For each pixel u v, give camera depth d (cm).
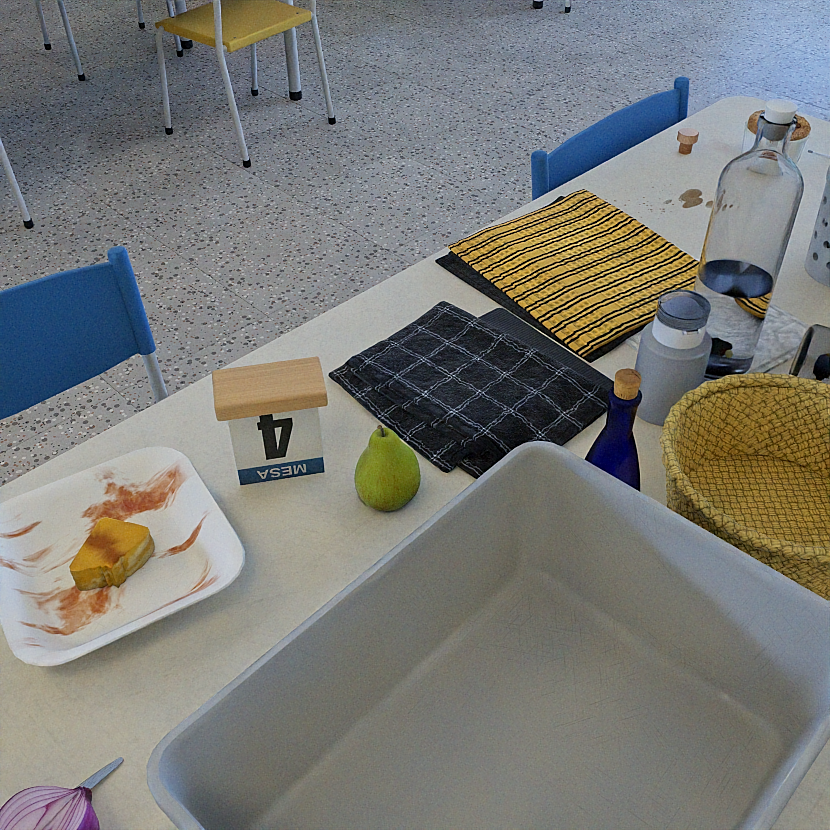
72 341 117.8
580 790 68.5
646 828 66.4
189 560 84.2
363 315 113.2
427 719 72.8
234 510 89.7
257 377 84.7
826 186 112.3
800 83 319.8
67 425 193.5
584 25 362.4
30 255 242.3
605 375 104.3
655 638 76.8
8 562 81.7
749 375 89.4
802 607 65.2
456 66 333.2
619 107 306.6
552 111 304.7
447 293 116.5
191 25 268.4
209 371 206.3
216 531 83.0
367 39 353.2
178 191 266.9
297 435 89.3
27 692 75.2
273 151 285.0
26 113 306.6
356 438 97.0
